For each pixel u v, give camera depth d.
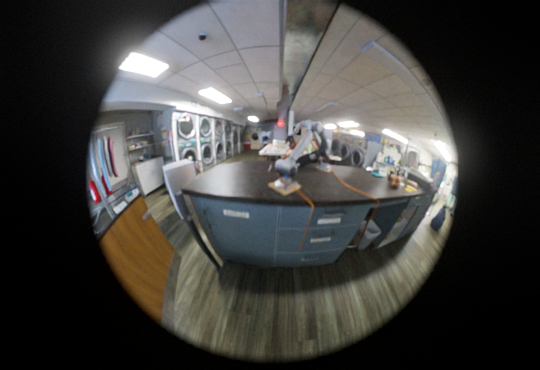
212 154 3.916
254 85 2.086
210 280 0.632
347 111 2.739
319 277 0.718
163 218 1.203
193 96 2.079
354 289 0.485
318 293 0.561
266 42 0.707
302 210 0.533
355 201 0.467
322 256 0.716
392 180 0.583
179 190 1.243
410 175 0.728
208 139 3.548
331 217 0.546
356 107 2.147
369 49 0.291
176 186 1.194
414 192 0.452
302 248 0.665
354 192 0.538
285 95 2.303
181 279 0.522
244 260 0.790
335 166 1.096
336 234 0.603
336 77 1.131
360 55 0.468
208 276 0.665
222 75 1.437
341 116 3.581
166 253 0.479
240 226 0.606
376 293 0.327
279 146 2.942
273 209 0.540
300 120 6.418
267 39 0.651
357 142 2.550
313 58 0.815
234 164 1.017
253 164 1.028
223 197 0.498
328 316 0.322
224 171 0.818
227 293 0.553
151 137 1.866
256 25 0.413
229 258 0.807
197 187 0.543
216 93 2.108
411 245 0.548
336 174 0.837
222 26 0.342
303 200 0.477
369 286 0.439
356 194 0.515
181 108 1.840
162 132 1.880
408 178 0.765
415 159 1.941
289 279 0.738
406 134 2.213
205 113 2.891
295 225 0.576
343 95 1.716
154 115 1.681
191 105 2.157
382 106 1.404
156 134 1.899
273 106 4.086
